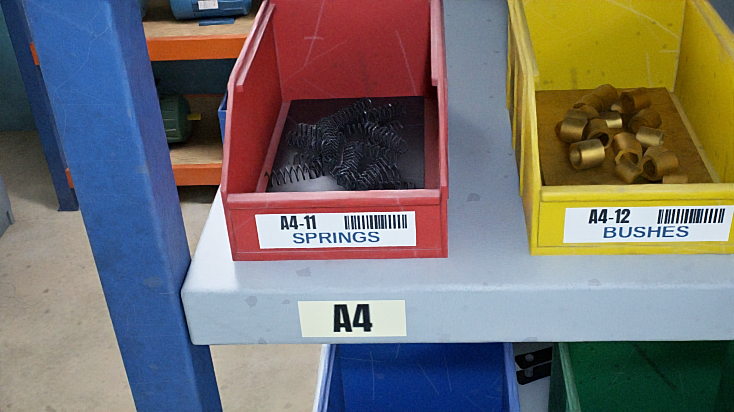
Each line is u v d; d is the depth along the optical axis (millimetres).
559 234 414
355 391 804
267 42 520
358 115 529
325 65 549
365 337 424
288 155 493
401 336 422
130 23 360
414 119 521
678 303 403
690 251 414
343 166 463
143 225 392
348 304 412
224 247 442
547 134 494
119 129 366
